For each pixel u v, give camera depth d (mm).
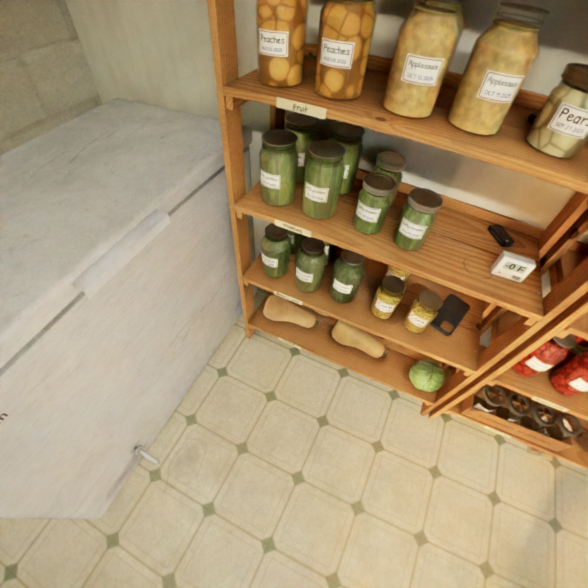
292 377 1311
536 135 473
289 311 1250
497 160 471
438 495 1040
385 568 907
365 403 1249
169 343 953
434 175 826
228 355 1363
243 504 1012
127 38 919
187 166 760
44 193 683
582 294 561
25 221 620
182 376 1119
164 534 944
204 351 1219
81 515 824
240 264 1021
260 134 978
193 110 1019
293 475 1076
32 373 532
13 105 902
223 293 1185
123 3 839
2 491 548
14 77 874
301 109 559
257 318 1313
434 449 1139
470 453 1130
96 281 555
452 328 962
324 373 1327
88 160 774
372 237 767
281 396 1258
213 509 998
